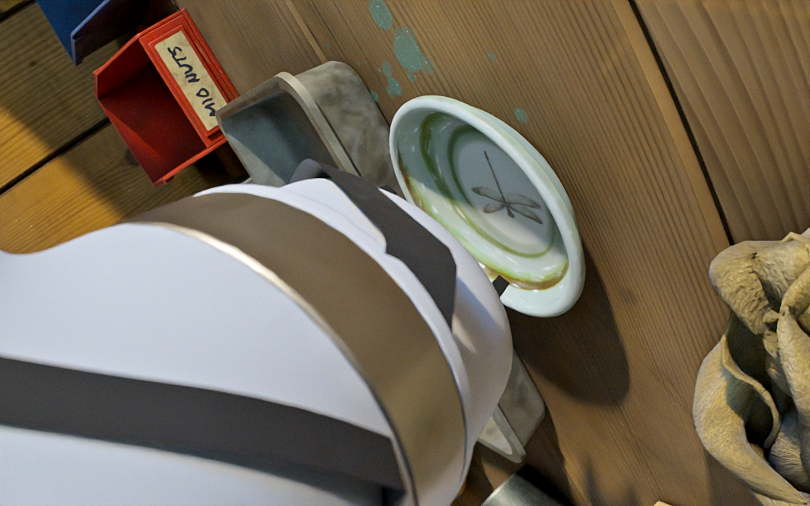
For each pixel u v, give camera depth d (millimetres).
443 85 243
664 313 222
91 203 589
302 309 78
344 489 67
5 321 56
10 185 557
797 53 125
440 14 216
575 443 365
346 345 79
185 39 427
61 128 571
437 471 88
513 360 340
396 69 262
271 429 59
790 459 154
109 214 598
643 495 335
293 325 75
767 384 169
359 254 93
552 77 193
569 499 442
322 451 61
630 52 163
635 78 167
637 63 163
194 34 433
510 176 227
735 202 165
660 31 151
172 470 52
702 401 194
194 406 56
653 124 172
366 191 129
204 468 54
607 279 238
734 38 135
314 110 267
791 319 137
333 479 66
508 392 338
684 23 143
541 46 188
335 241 93
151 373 58
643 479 322
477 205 259
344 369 76
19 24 543
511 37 196
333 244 92
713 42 140
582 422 338
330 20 278
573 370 308
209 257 77
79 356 56
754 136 147
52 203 571
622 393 283
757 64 134
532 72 199
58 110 569
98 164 590
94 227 592
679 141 170
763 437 192
